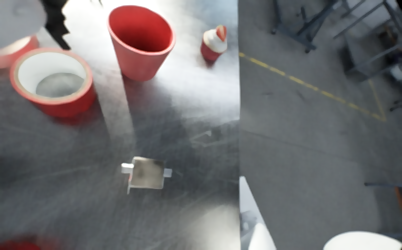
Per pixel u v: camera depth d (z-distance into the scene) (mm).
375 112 2934
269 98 1892
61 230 222
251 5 2440
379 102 3161
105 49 331
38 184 228
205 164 334
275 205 1450
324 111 2271
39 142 243
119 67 321
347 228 1707
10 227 205
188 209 293
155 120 323
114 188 260
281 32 2325
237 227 317
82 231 229
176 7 453
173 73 376
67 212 230
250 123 1649
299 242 1423
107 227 241
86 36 324
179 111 350
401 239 2053
